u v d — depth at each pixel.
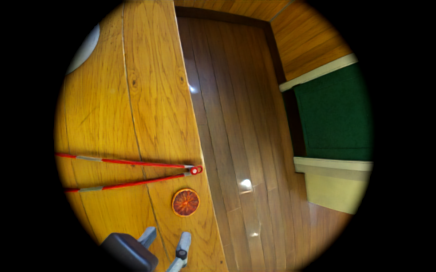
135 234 0.245
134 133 0.261
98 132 0.237
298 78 1.420
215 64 1.371
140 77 0.270
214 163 1.296
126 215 0.243
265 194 1.491
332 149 1.240
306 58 1.286
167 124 0.285
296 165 1.662
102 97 0.242
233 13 1.356
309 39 1.203
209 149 1.287
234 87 1.435
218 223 1.269
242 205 1.376
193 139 0.303
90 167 0.227
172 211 0.276
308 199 1.732
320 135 1.338
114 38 0.253
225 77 1.403
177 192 0.279
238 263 1.316
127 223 0.242
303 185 1.734
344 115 1.096
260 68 1.588
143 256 0.051
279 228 1.543
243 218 1.371
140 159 0.263
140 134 0.264
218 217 1.273
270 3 1.254
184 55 1.259
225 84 1.397
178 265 0.128
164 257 0.260
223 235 1.279
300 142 1.562
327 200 1.484
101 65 0.243
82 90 0.228
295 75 1.444
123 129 0.254
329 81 1.150
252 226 1.405
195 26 1.320
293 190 1.657
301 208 1.702
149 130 0.271
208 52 1.352
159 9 0.291
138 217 0.251
